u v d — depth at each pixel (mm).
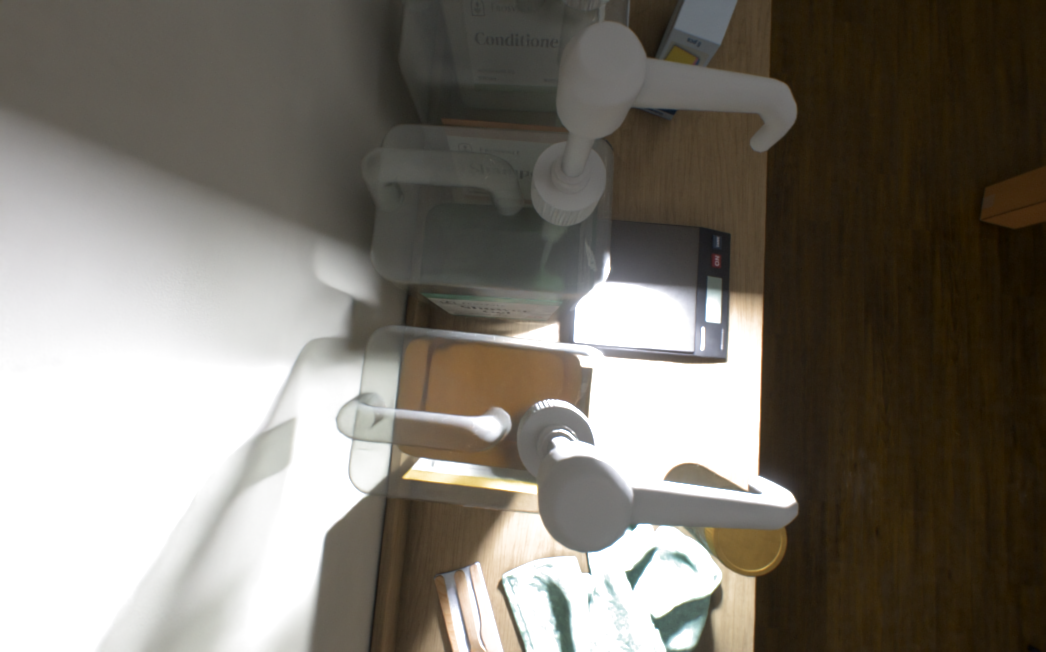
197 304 145
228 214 156
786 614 1289
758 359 466
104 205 110
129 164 116
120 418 120
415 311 412
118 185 113
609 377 465
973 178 1415
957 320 1370
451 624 436
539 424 188
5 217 89
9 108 89
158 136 124
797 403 1348
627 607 384
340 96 239
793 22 1469
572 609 413
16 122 90
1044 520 1311
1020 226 1375
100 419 114
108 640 122
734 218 481
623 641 384
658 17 504
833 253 1393
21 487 96
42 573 102
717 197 483
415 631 441
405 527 439
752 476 454
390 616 406
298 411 220
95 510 114
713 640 439
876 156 1423
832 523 1313
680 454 457
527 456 187
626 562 401
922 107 1439
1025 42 1459
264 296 183
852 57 1456
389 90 318
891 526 1311
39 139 94
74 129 101
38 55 93
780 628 1285
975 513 1314
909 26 1466
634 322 437
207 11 139
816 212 1406
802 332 1369
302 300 215
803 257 1392
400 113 348
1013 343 1363
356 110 262
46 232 97
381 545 397
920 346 1363
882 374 1355
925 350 1362
